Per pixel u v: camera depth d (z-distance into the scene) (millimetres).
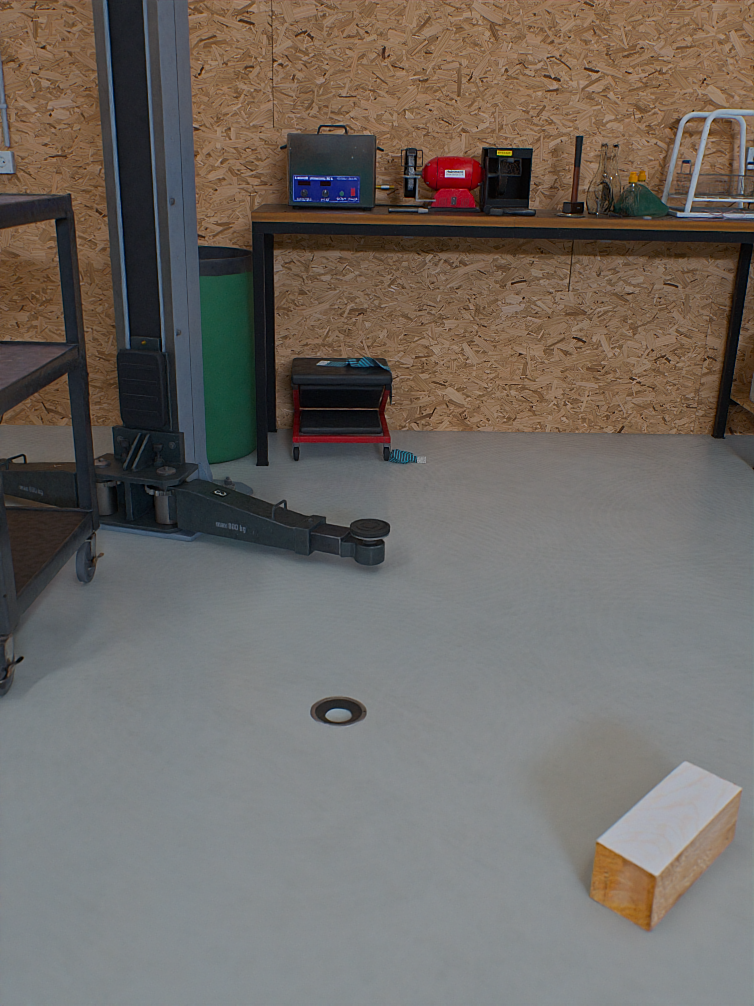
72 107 3845
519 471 3825
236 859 1717
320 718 2142
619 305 4175
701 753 2052
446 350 4224
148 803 1857
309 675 2318
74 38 3760
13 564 2412
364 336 4193
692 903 1640
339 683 2287
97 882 1656
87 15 3733
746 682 2332
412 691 2260
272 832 1786
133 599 2682
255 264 3550
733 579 2896
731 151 3968
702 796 1729
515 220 3514
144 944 1531
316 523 2930
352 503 3441
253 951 1522
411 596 2738
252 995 1443
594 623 2606
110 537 3098
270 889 1650
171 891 1640
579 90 3872
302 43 3787
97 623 2544
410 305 4152
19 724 2098
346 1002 1435
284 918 1589
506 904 1629
